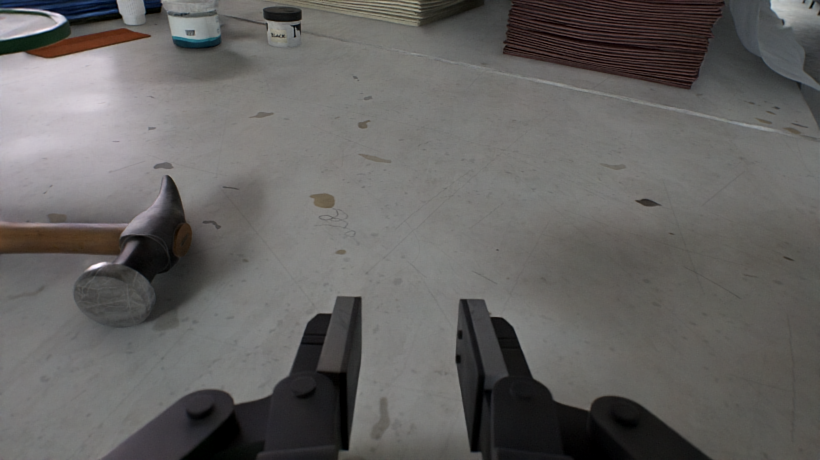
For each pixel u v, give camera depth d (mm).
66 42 661
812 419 222
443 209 358
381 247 313
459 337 131
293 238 316
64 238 266
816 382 240
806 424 219
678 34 649
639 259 320
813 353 257
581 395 226
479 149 452
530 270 303
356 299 133
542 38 726
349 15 951
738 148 497
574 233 342
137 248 252
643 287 296
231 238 311
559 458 76
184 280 275
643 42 666
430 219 345
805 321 278
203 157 404
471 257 310
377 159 421
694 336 263
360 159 419
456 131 485
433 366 235
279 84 573
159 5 857
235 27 807
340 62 667
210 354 232
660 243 338
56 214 321
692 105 608
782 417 222
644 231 350
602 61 701
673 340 259
